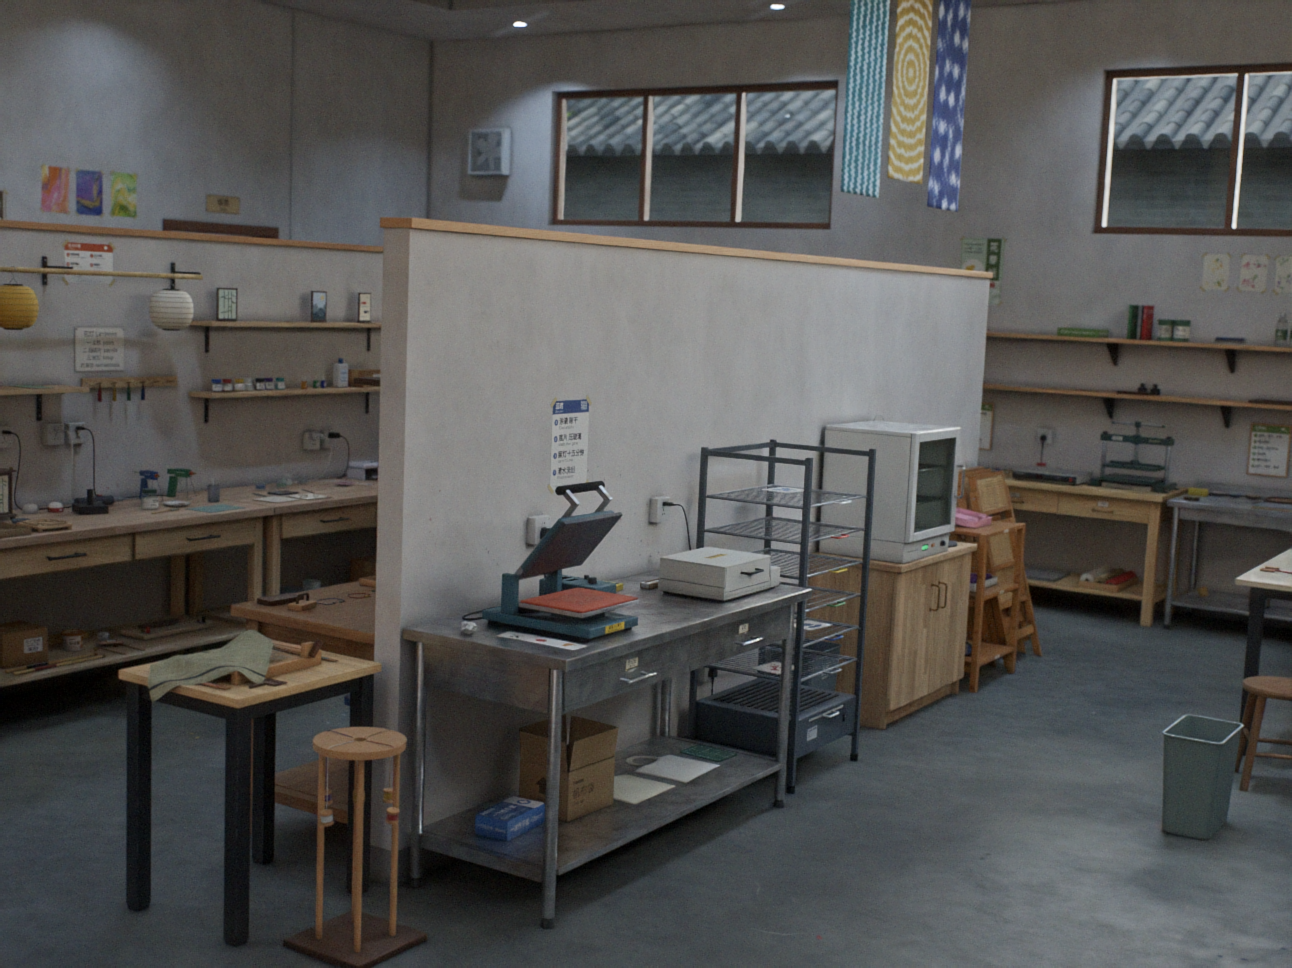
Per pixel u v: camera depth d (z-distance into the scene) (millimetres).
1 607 6678
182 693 4335
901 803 5828
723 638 5229
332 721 6589
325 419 8173
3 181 9558
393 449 4672
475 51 12391
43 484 6789
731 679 6470
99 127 10090
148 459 7246
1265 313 9381
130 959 4227
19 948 4266
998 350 10288
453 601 4912
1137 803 5949
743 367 6288
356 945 4278
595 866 5057
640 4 10482
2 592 6675
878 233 10677
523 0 10695
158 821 5299
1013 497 9713
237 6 10928
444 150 12638
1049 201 10028
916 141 7586
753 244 11199
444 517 4834
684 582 5380
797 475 6777
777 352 6513
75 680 7033
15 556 6026
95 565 6365
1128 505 9335
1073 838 5523
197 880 4798
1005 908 4851
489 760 5151
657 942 4485
